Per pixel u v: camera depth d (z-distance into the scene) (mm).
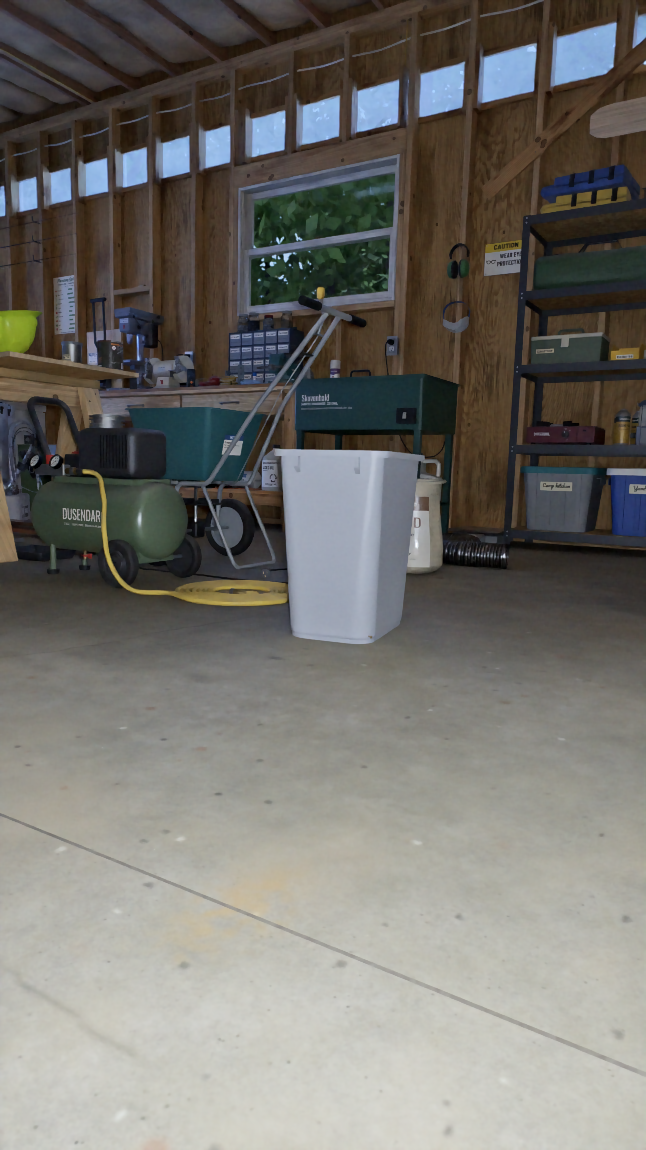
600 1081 478
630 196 3598
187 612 1980
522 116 4183
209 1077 473
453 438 4502
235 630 1776
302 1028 517
